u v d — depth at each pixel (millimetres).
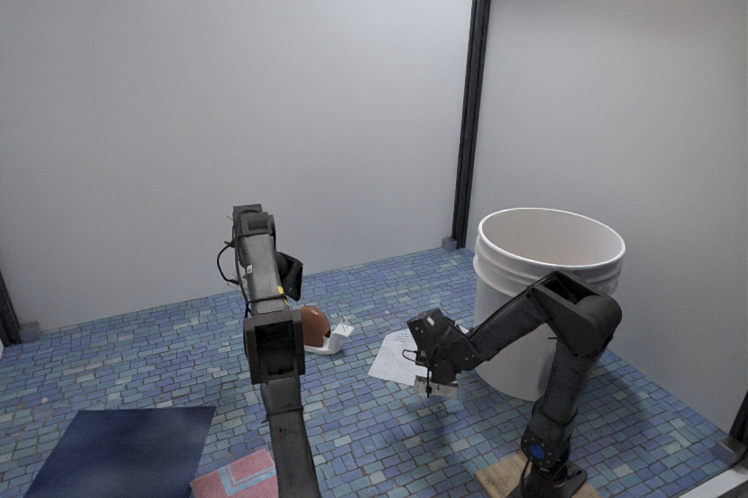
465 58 1573
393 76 1495
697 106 1003
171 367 1237
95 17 1132
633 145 1147
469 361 922
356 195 1605
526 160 1473
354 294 1548
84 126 1209
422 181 1692
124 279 1399
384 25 1421
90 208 1288
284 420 764
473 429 1072
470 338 884
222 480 941
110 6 1136
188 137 1319
